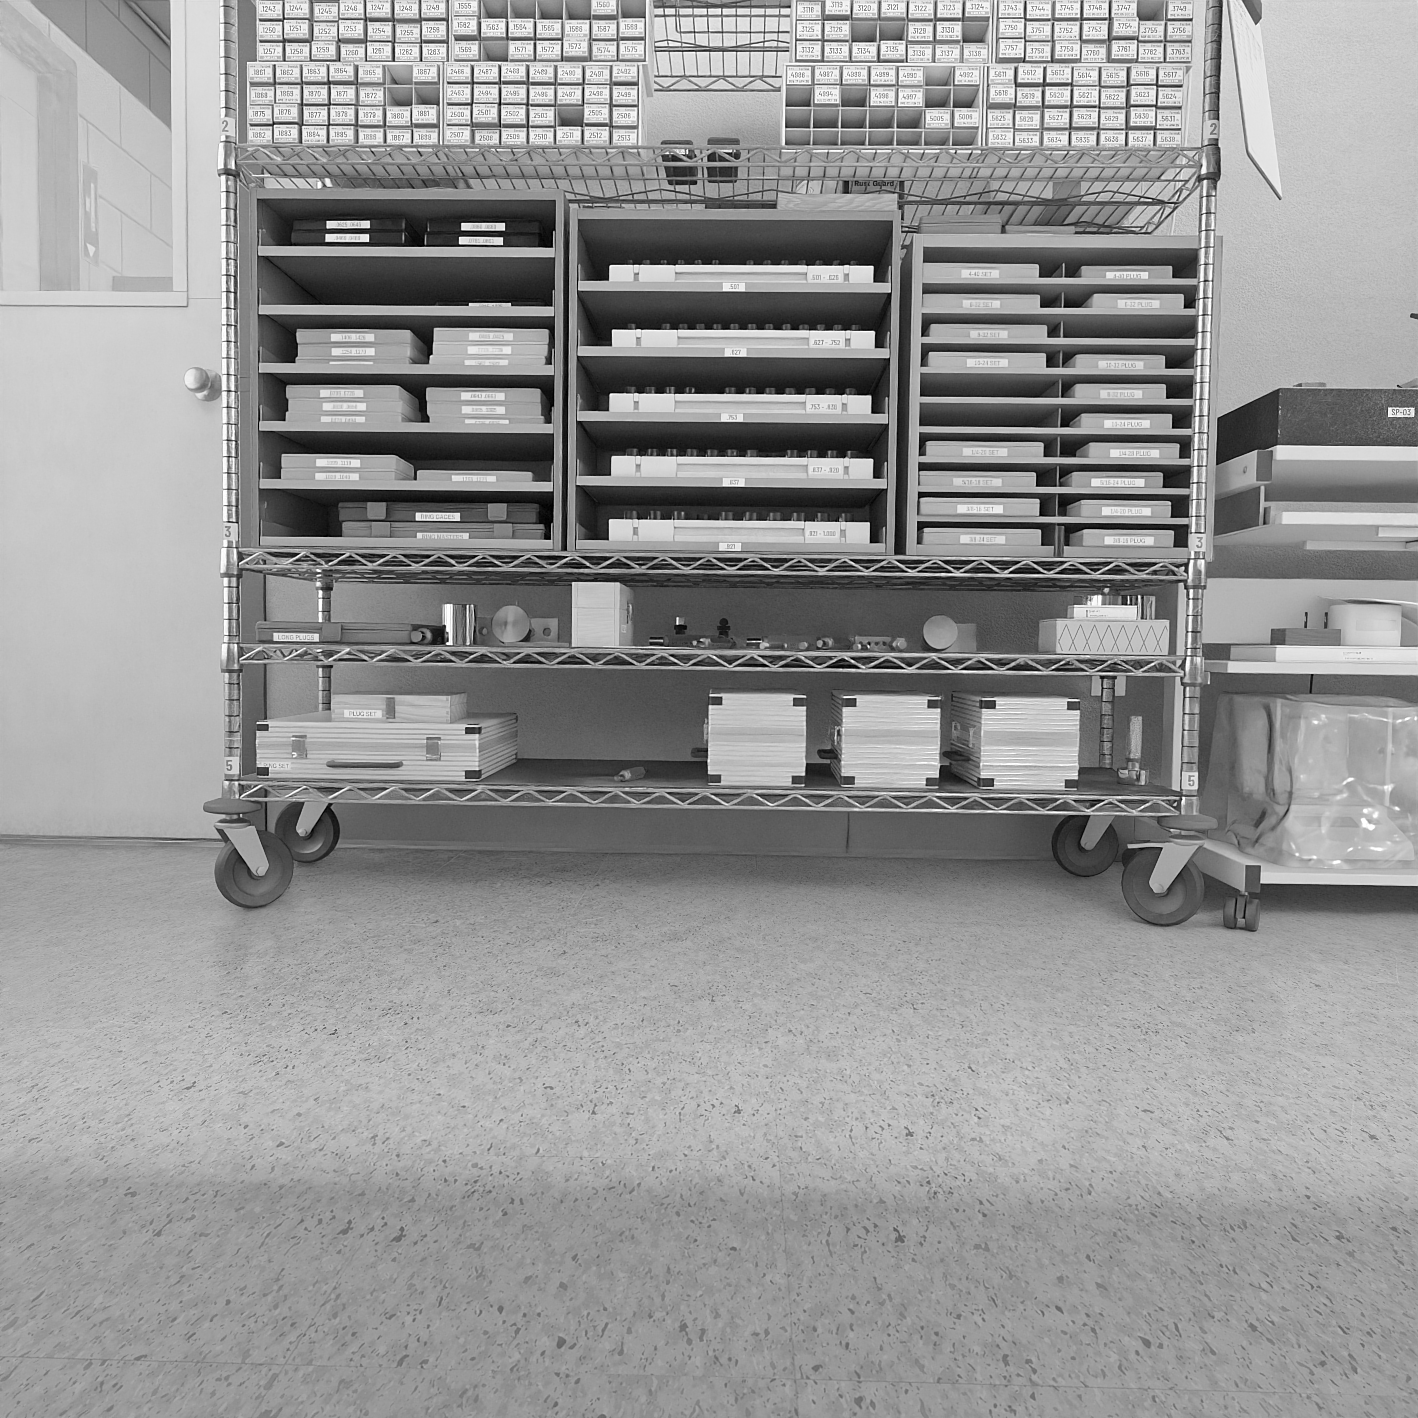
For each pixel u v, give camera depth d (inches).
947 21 74.21
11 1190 37.57
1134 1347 29.90
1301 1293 32.53
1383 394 75.14
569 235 77.59
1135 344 76.65
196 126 98.54
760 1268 33.46
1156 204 81.56
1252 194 96.70
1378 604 82.04
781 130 75.65
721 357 76.81
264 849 77.82
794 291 74.81
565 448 77.22
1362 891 88.23
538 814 100.50
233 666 75.62
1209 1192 38.56
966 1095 46.69
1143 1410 27.41
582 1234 35.26
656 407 77.09
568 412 75.50
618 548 75.87
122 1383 27.90
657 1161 40.33
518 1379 28.26
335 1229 35.36
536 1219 36.14
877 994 60.20
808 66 74.21
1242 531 79.33
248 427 99.18
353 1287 32.19
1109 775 86.20
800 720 76.12
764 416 75.23
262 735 77.09
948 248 78.91
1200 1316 31.34
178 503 100.11
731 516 78.29
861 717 76.17
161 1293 31.77
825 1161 40.50
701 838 100.25
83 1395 27.44
